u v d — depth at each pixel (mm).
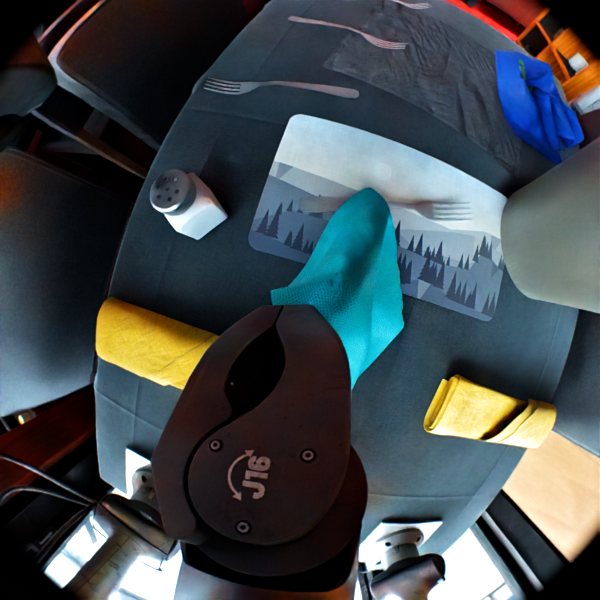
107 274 469
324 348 107
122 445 309
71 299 371
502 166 290
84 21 100
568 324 301
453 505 316
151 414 305
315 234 294
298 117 287
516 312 300
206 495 58
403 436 307
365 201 256
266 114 288
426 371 303
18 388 249
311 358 102
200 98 286
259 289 298
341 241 216
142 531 191
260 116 288
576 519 254
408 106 287
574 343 348
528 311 300
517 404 277
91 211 357
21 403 255
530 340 302
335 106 288
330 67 283
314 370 96
